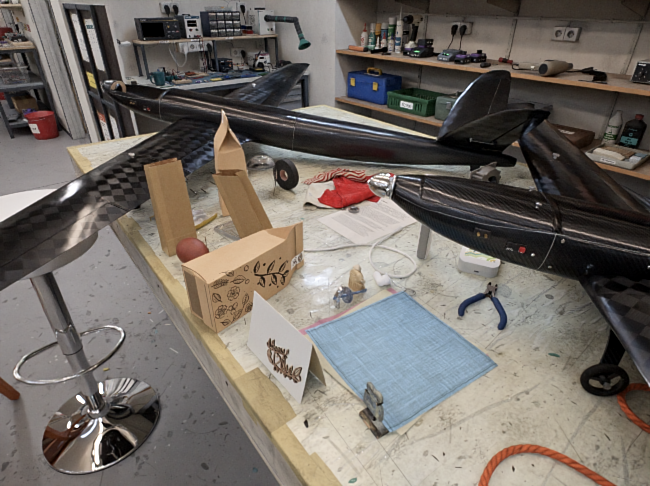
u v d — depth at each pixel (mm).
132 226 1021
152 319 1967
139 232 997
